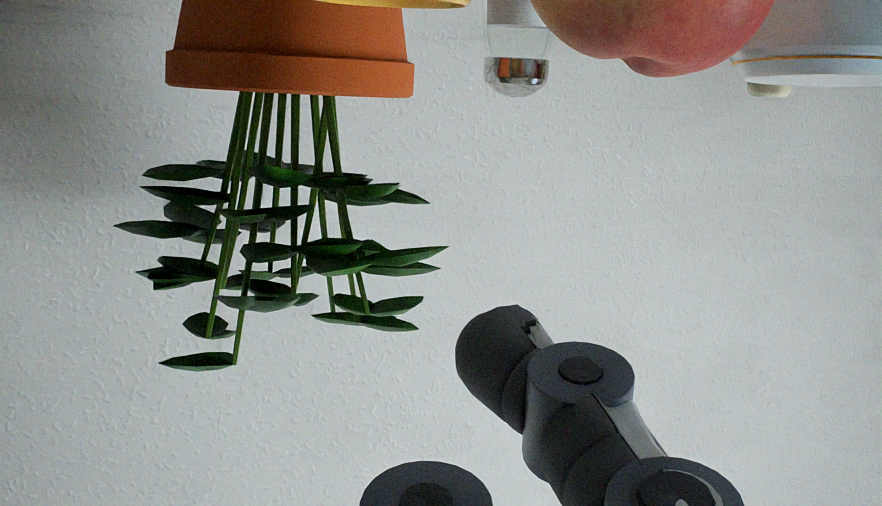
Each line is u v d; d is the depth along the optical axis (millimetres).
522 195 681
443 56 644
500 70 571
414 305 490
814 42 396
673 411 758
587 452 177
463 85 653
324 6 444
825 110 780
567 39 364
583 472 175
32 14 543
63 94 555
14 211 553
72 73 556
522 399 196
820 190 789
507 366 199
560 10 353
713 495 165
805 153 778
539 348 199
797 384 806
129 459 596
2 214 550
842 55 395
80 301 573
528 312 211
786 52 404
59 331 571
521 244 686
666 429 758
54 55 551
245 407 621
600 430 179
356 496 660
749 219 764
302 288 626
